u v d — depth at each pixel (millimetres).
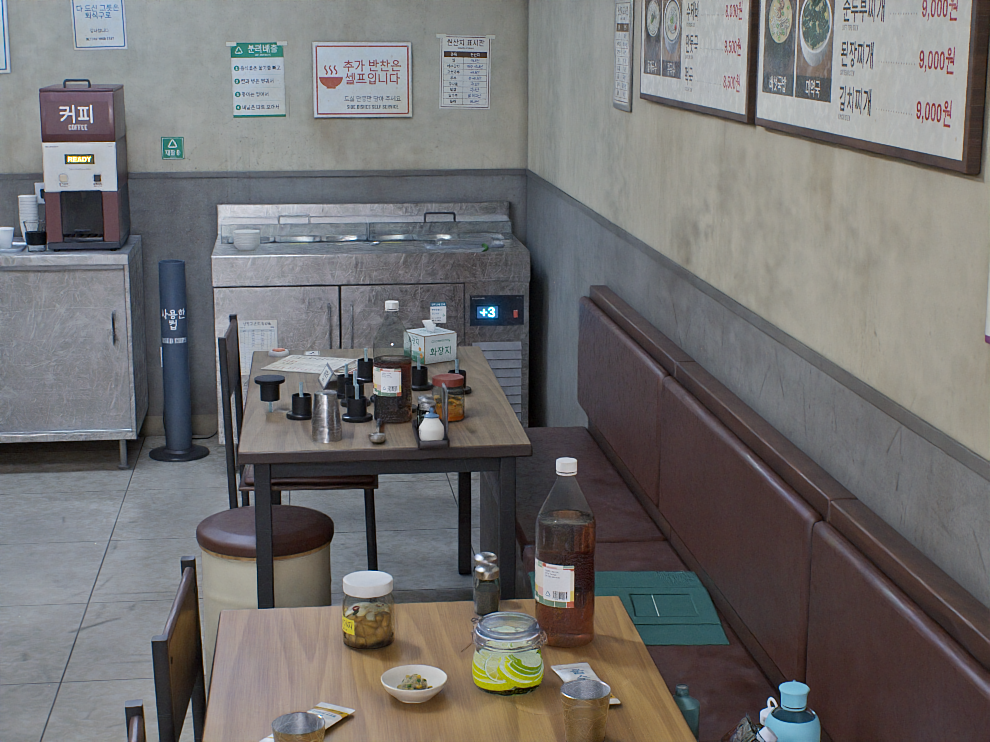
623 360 4411
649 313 4496
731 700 3098
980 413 2337
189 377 6494
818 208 3036
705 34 3742
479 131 6731
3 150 6516
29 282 6129
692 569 3844
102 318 6190
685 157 4054
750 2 3373
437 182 6751
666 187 4268
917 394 2573
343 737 2311
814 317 3075
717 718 3019
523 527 4148
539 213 6464
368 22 6584
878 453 2744
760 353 3427
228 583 4093
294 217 6601
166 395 6465
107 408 6264
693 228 3990
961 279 2392
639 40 4555
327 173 6684
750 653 3341
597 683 2316
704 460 3555
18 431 6241
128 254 6121
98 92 6046
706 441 3534
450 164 6745
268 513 3903
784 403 3268
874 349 2760
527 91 6720
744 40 3423
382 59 6613
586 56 5374
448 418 4105
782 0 3153
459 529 5110
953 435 2435
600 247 5192
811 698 2844
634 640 2673
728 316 3675
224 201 6661
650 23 4309
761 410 3431
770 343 3354
